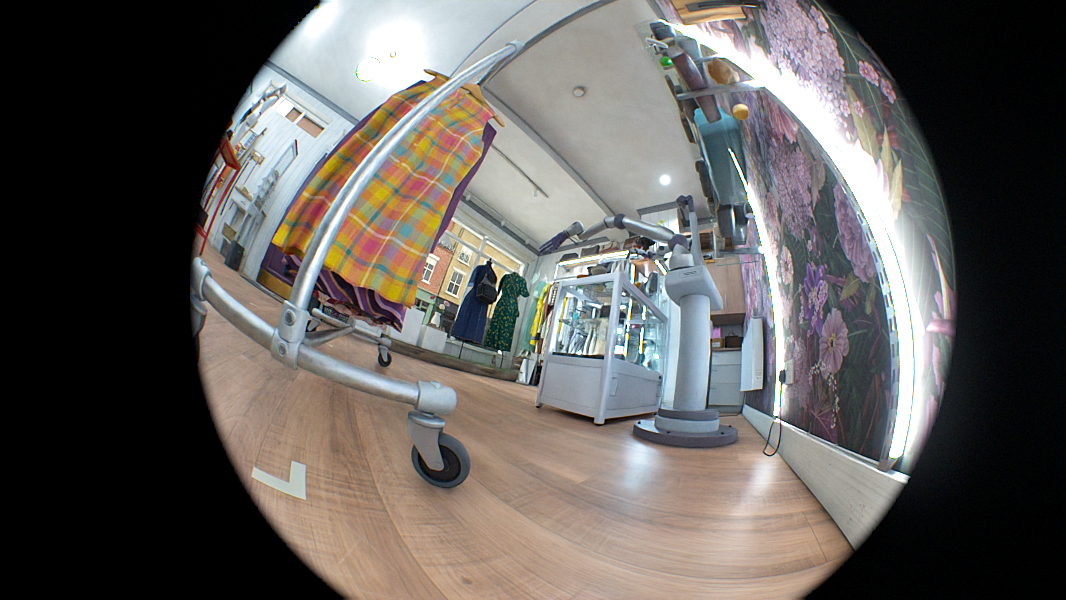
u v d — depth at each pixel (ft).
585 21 3.594
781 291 2.350
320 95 3.598
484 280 10.963
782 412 1.873
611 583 0.339
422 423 0.842
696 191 9.229
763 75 0.909
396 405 1.814
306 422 0.570
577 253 15.182
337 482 0.376
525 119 7.396
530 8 2.898
